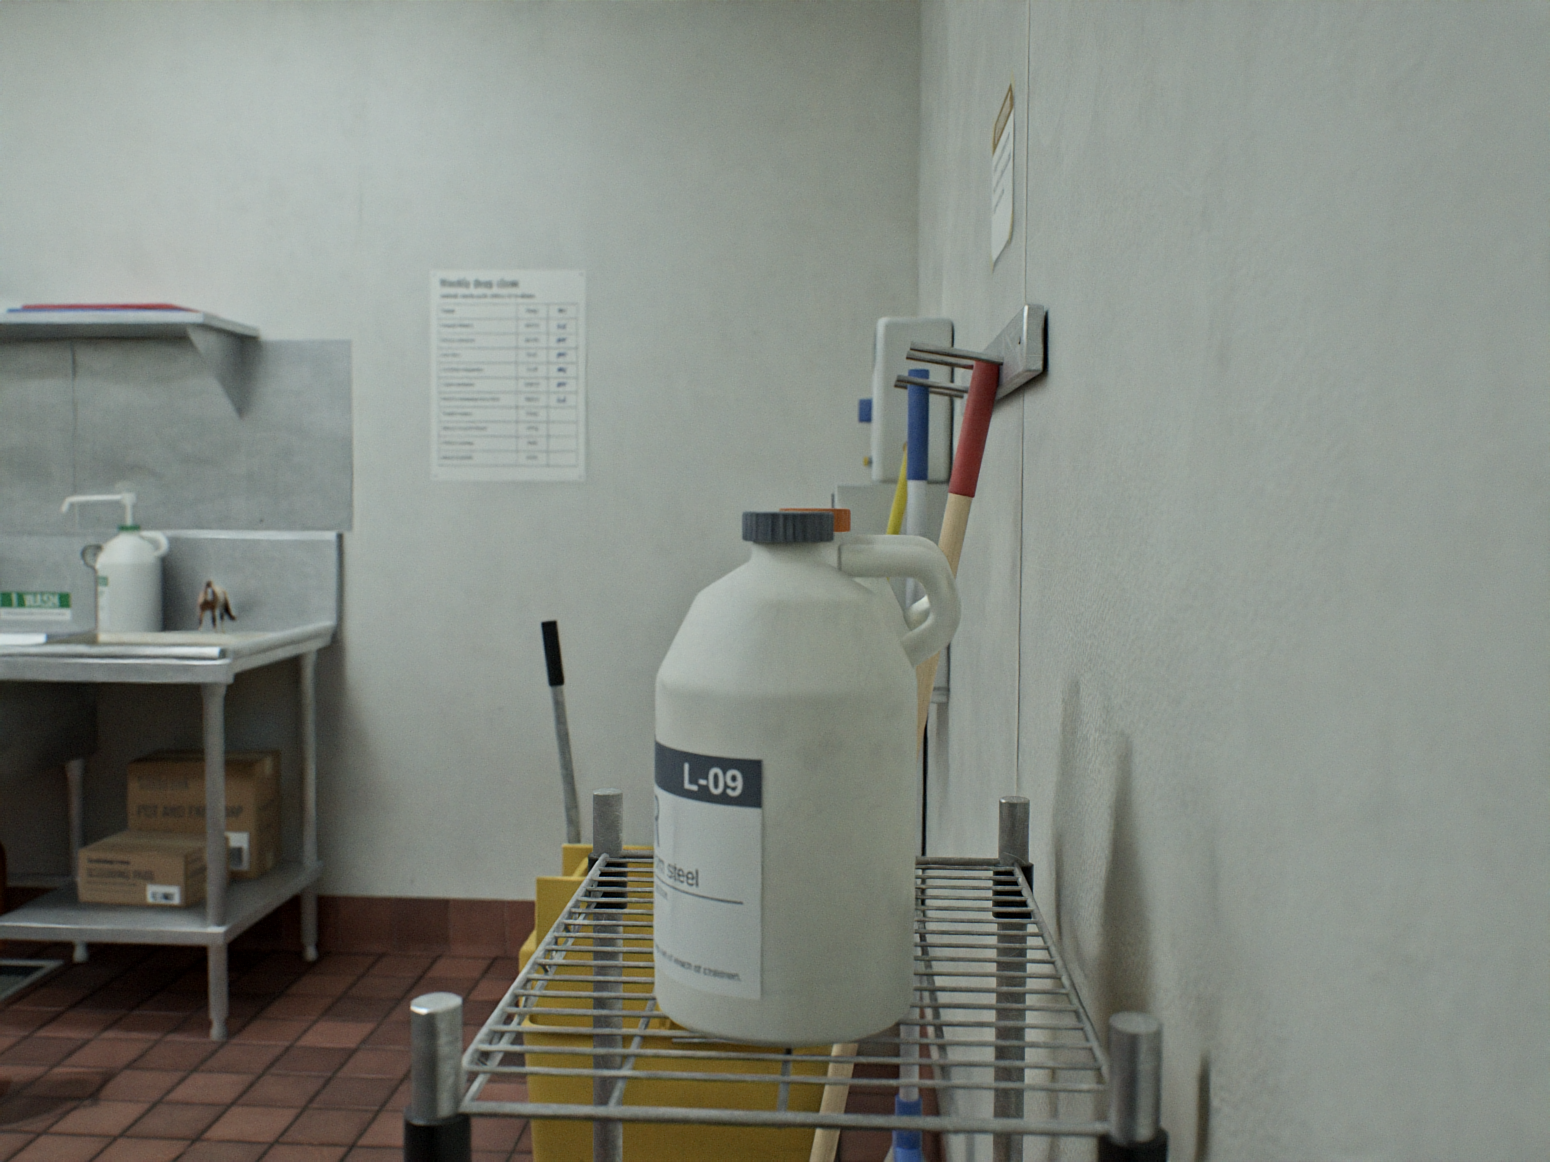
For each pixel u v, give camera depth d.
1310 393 0.528
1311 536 0.525
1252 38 0.608
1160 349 0.784
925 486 1.823
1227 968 0.633
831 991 0.748
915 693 0.794
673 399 3.669
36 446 3.770
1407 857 0.432
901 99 3.596
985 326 1.802
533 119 3.652
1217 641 0.657
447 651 3.738
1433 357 0.416
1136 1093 0.654
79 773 3.638
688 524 3.683
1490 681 0.377
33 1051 3.080
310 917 3.686
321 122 3.684
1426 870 0.417
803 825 0.740
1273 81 0.577
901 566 0.805
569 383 3.679
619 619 3.707
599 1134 1.176
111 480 3.763
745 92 3.618
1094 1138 0.961
